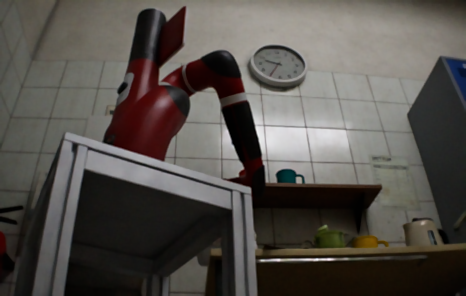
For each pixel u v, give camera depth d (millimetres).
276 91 2202
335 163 1976
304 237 1739
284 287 1354
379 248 1184
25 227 1616
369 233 1780
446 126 1827
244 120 1380
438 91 1897
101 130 1775
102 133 1767
